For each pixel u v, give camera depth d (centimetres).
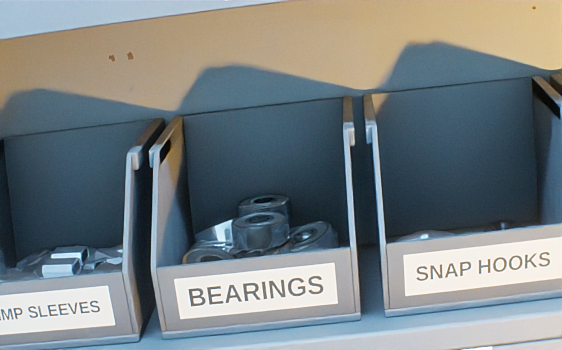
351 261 58.3
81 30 71.5
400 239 67.7
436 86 70.3
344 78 71.1
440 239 57.6
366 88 71.2
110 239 72.6
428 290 58.9
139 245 62.3
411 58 70.7
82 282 59.0
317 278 58.6
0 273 69.4
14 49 71.8
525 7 69.9
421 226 71.5
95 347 60.5
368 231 72.5
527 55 70.4
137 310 60.5
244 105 71.7
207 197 71.9
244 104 71.7
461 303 59.3
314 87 71.3
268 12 70.7
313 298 59.2
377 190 59.2
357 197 72.2
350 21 70.6
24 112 72.4
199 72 71.5
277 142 71.1
